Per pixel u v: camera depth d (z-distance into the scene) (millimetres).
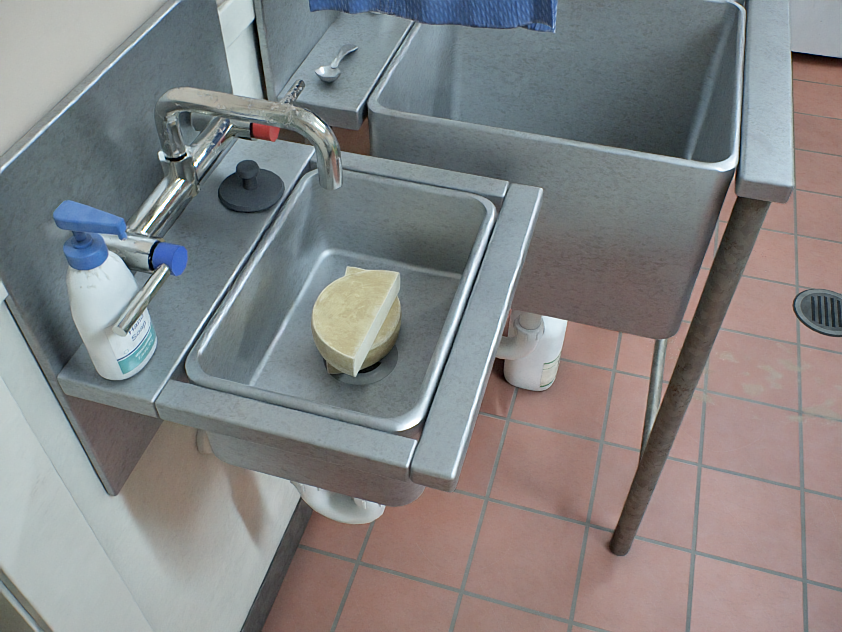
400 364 865
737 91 1008
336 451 655
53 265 668
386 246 954
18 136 615
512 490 1655
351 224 945
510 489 1656
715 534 1589
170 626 1080
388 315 877
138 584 964
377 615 1479
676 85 1278
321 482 762
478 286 777
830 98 2633
